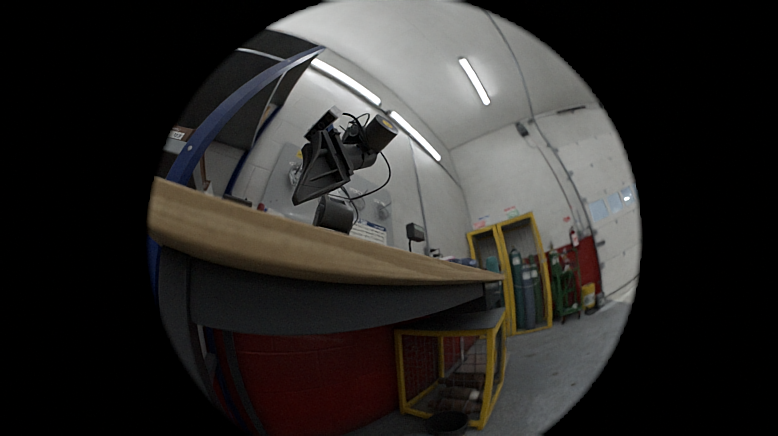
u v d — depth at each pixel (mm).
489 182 3113
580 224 1670
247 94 157
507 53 1091
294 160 731
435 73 1960
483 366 1057
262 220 91
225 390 171
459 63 1664
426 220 1692
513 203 2704
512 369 904
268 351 427
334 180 252
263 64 190
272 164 646
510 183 2787
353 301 197
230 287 96
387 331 924
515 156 2738
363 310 203
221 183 426
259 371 353
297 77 527
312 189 220
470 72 1784
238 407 164
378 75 2015
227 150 441
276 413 282
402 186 1523
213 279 84
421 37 1225
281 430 226
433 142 3066
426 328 792
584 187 1569
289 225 106
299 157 757
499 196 2924
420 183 1855
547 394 349
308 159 239
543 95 1663
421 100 2585
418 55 1609
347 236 145
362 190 1075
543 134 2228
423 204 1747
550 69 869
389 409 691
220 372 198
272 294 128
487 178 3155
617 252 900
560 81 987
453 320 911
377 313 218
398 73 1994
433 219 1832
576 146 1602
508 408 437
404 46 1432
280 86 540
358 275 144
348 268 136
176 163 61
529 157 2507
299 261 106
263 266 96
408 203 1515
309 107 887
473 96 2344
